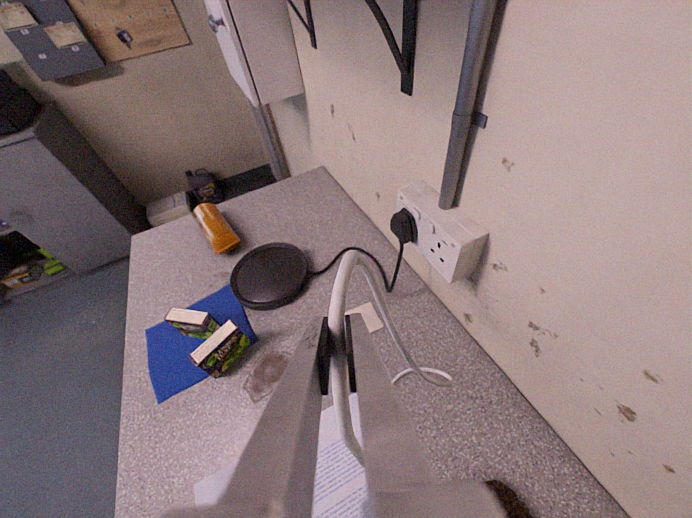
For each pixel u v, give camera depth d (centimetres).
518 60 24.9
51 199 161.8
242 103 219.3
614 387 29.6
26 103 153.3
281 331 56.8
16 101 146.1
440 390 46.4
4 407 147.4
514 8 23.5
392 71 41.5
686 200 18.9
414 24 33.6
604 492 36.4
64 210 168.1
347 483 40.0
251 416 47.2
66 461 127.5
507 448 40.5
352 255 12.2
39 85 166.6
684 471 26.5
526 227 31.4
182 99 201.1
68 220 172.4
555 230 28.4
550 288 31.8
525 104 26.0
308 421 5.6
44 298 195.0
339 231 73.7
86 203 170.8
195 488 41.6
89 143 194.1
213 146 230.2
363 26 43.5
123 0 158.6
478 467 39.5
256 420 46.7
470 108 30.0
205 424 47.2
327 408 46.5
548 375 37.8
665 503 29.7
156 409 49.7
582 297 28.7
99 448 129.4
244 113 224.5
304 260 65.8
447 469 39.7
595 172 23.1
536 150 26.8
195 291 66.2
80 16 155.6
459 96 29.6
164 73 187.7
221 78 203.2
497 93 28.0
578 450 38.5
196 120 213.1
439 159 40.0
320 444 43.4
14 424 141.0
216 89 206.1
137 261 75.2
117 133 197.3
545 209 28.4
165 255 75.5
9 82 149.3
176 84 194.2
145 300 66.2
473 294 46.1
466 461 40.1
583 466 38.3
